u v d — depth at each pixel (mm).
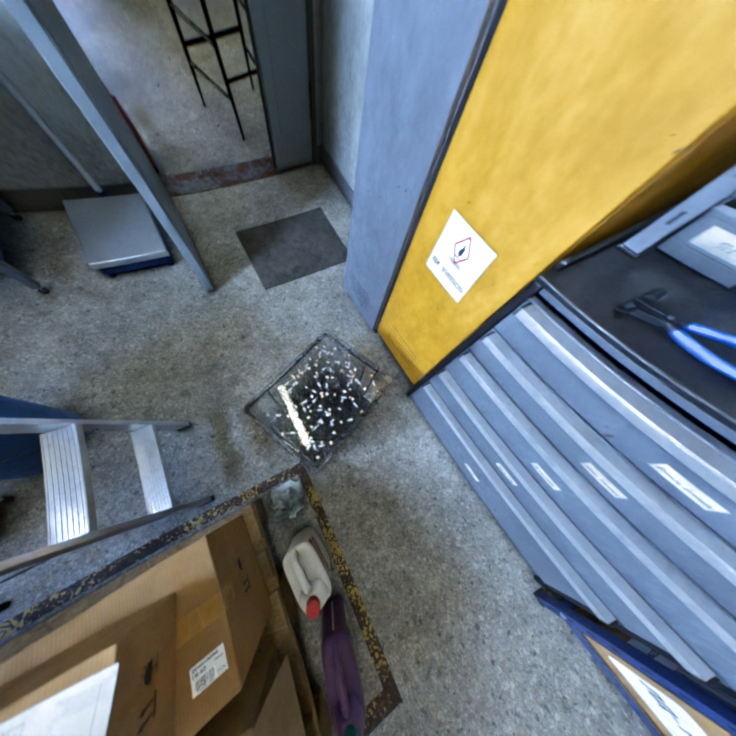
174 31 2115
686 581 532
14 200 1416
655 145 376
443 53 527
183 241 1095
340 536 956
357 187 892
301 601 691
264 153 1790
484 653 868
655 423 427
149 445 865
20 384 1127
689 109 355
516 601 920
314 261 1477
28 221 1439
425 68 562
